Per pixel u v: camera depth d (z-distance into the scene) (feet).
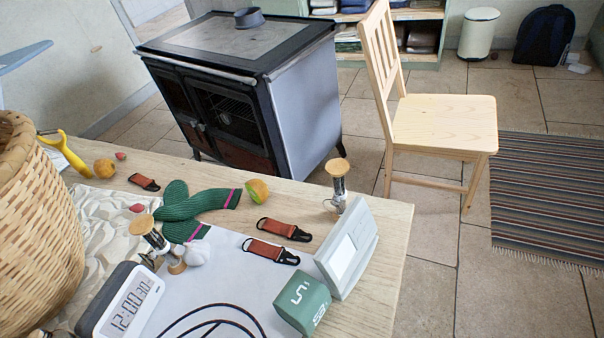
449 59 8.753
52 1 7.404
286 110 4.420
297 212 1.948
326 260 1.355
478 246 4.537
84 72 8.324
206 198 2.159
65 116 8.065
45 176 1.459
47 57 7.491
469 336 3.722
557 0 7.497
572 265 4.112
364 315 1.429
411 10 7.892
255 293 1.596
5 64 5.717
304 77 4.500
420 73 8.454
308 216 1.910
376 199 1.917
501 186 5.216
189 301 1.625
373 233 1.637
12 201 1.242
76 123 8.342
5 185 1.215
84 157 2.857
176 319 1.565
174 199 2.204
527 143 5.838
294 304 1.325
